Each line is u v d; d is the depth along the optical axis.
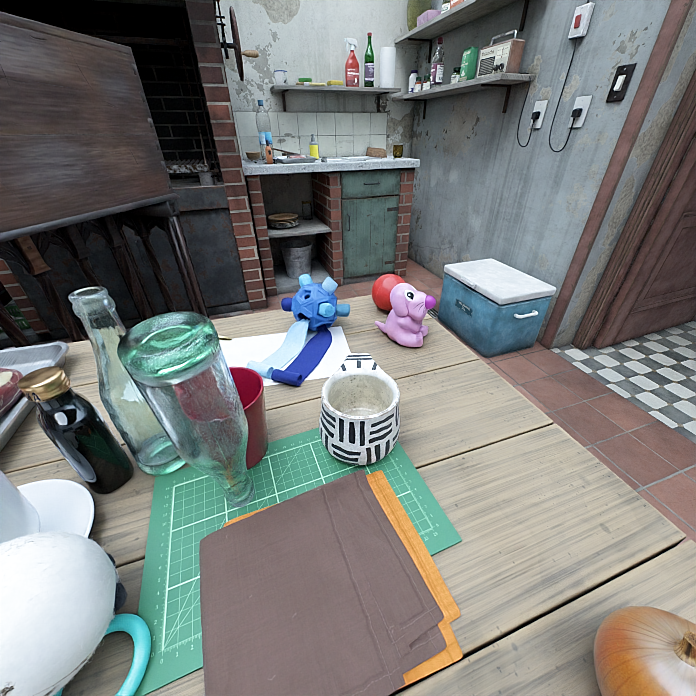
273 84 2.290
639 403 1.485
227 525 0.298
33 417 0.430
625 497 0.326
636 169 1.365
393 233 2.567
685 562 0.276
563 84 1.506
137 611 0.253
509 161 1.875
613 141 1.359
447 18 1.869
